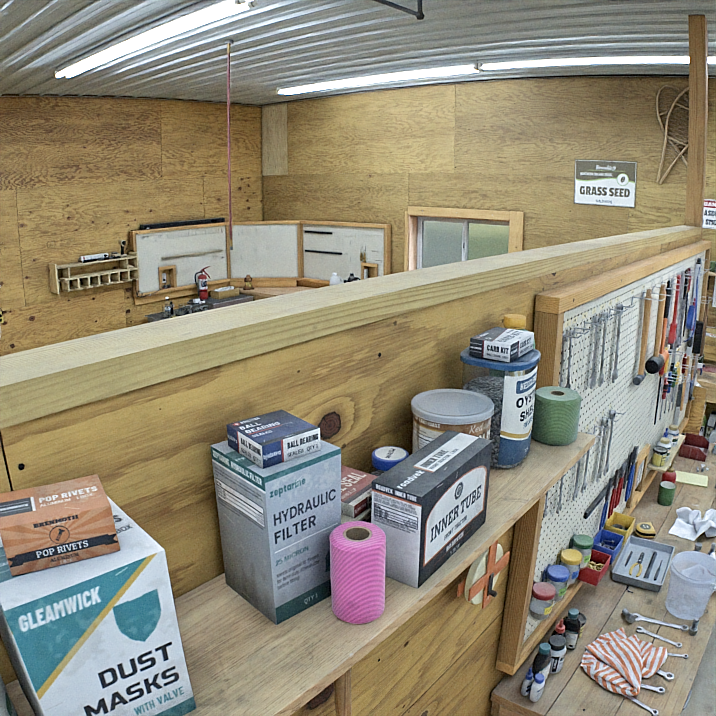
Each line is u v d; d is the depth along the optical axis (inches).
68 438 21.68
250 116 300.40
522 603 60.18
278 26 146.05
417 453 31.08
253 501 24.43
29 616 15.17
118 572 17.19
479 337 39.74
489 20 138.10
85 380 21.73
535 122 216.82
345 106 270.77
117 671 17.70
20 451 20.13
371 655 42.13
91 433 22.46
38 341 234.35
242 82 231.03
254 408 29.23
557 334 52.32
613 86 194.82
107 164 244.54
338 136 277.12
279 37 158.35
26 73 171.53
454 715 58.16
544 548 64.06
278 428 25.51
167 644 18.96
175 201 276.12
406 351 38.60
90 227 244.39
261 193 316.60
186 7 122.98
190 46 160.75
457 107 235.78
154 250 269.23
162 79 211.70
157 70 194.16
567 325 56.58
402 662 46.22
